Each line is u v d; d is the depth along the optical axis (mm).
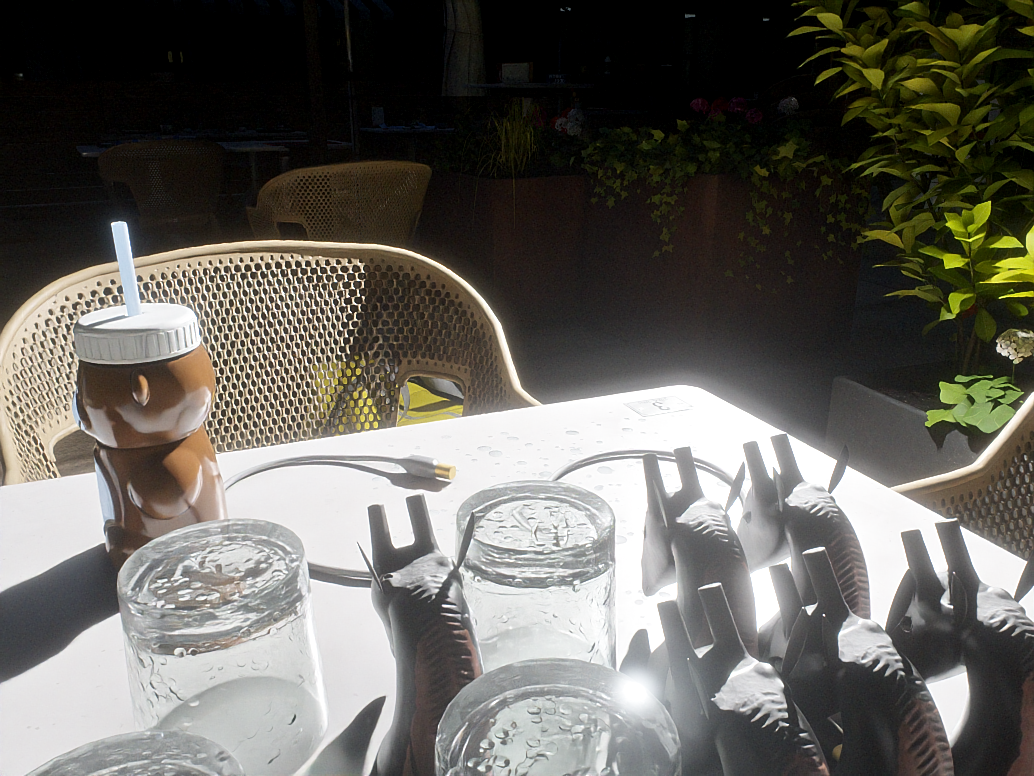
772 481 419
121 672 409
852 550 388
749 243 2938
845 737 294
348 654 421
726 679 281
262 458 650
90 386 450
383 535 356
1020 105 1661
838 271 3316
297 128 8073
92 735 368
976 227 1549
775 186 3022
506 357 1089
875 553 513
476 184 3590
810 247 3201
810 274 3244
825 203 3170
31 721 377
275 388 1161
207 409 486
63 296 1016
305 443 678
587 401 770
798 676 303
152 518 475
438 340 1189
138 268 1076
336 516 560
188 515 485
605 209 3509
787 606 310
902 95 1784
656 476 406
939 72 1631
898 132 1860
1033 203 1629
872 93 1861
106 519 483
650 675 402
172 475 468
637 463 638
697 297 3079
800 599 311
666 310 3254
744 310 3131
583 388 3019
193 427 482
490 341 1130
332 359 1186
